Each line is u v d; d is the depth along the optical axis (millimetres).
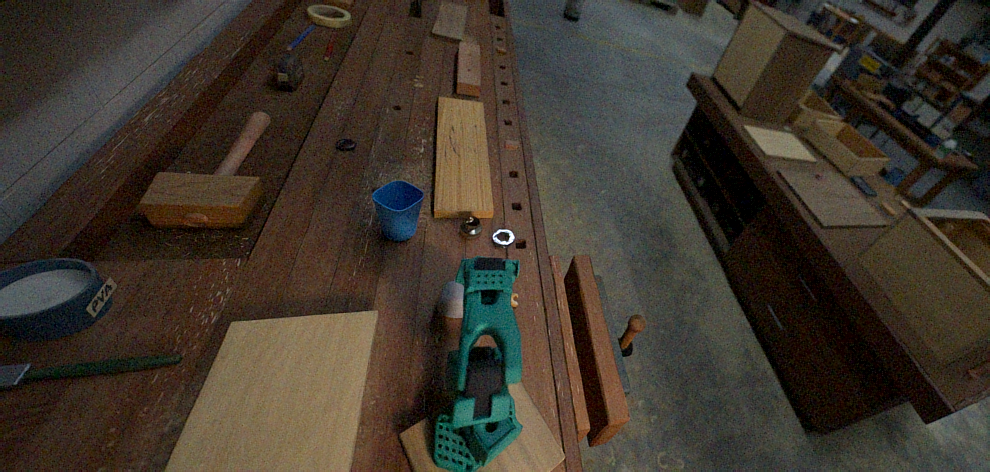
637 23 5316
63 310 429
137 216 613
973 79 9489
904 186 3369
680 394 1606
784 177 1822
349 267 628
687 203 2631
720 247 2263
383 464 473
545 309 708
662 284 2011
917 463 1803
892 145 5738
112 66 656
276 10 1056
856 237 1700
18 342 432
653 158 2889
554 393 607
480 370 367
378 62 1054
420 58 1145
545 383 613
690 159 2682
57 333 440
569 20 4373
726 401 1662
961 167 3323
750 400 1710
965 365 1324
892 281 1431
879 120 3626
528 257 775
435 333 605
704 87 2369
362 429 489
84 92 609
